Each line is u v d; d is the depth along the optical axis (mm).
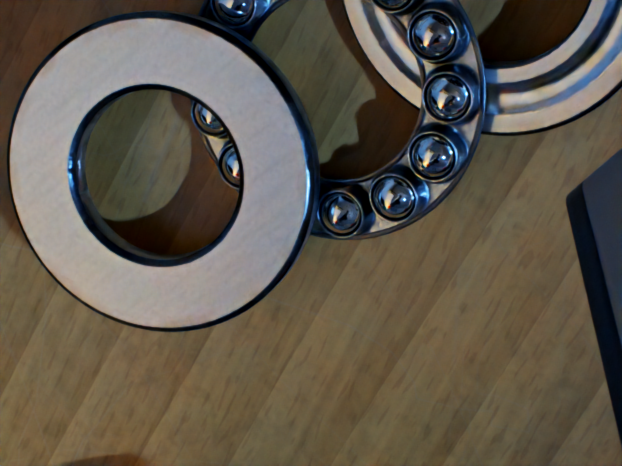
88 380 211
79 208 194
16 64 206
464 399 198
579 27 174
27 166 194
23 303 212
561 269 192
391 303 198
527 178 191
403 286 197
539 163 190
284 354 203
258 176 186
